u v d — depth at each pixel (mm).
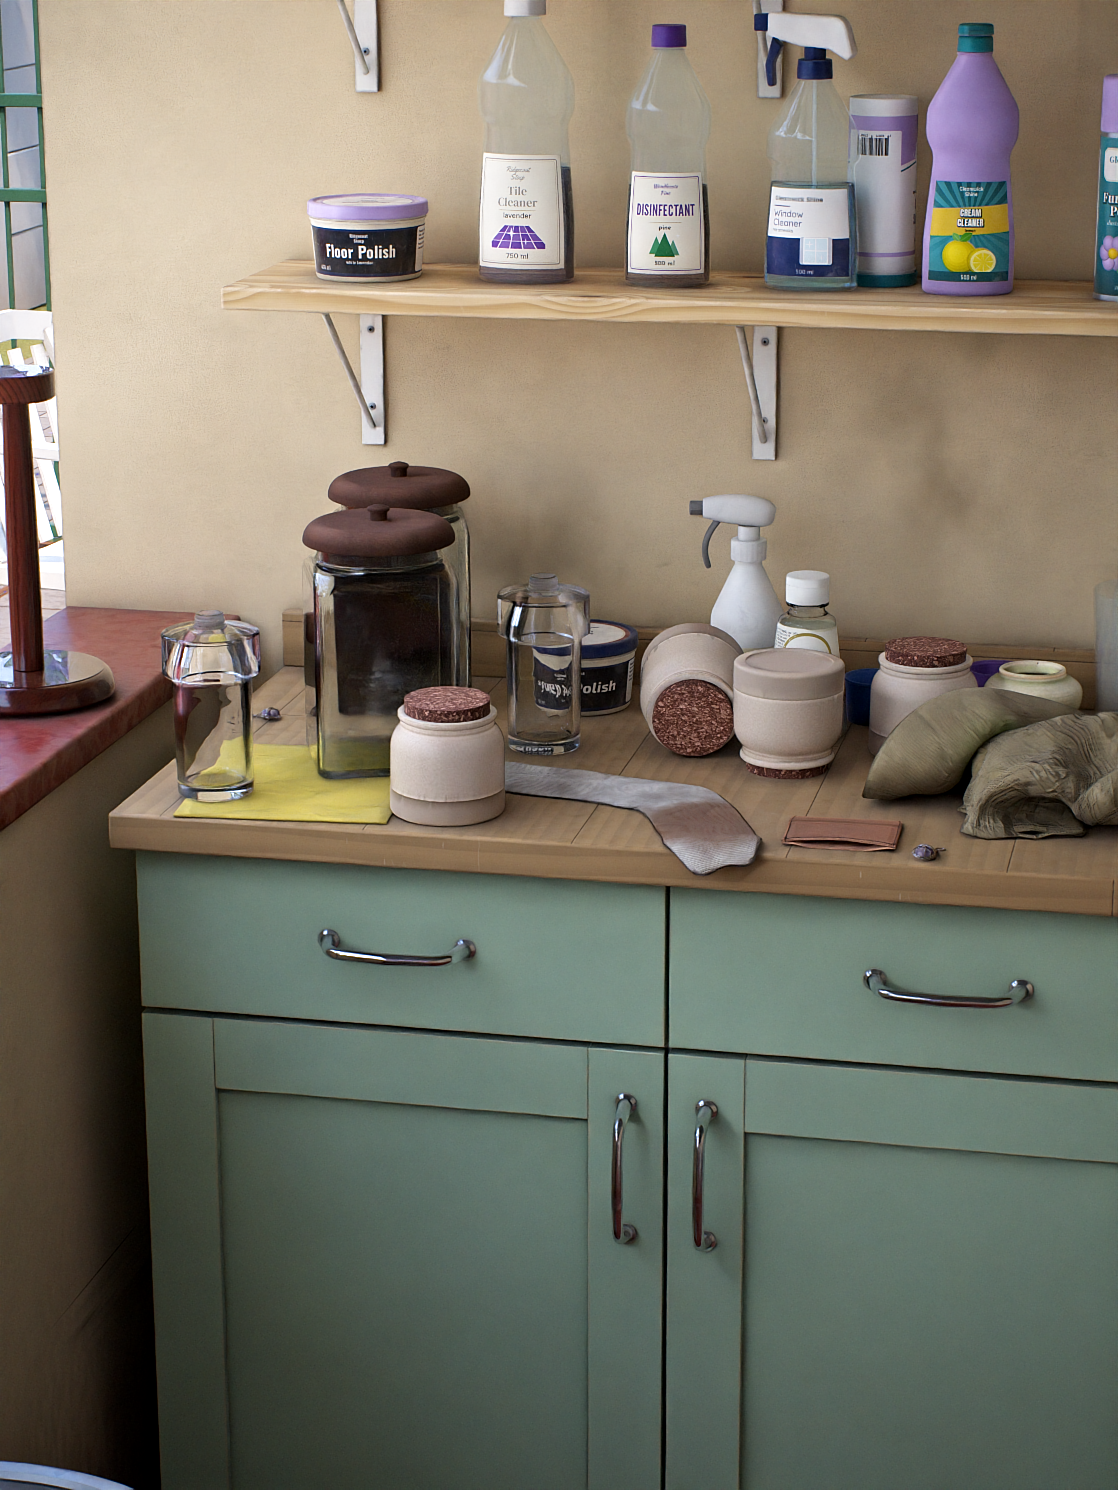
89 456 3401
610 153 3191
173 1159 3015
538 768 3007
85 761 2973
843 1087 2847
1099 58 3064
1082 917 2756
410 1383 3034
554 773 2993
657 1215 2921
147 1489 3308
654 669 3052
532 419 3283
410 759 2840
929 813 2884
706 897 2826
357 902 2901
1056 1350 2880
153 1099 3002
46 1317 2991
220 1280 3039
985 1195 2854
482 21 3183
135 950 3176
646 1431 2984
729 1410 2959
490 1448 3034
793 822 2840
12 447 3003
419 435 3315
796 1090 2858
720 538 3274
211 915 2937
